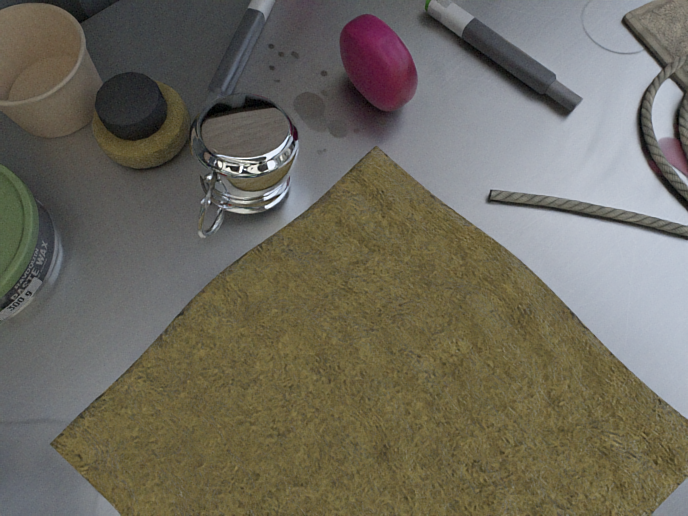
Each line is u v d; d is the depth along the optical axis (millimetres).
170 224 409
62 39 436
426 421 357
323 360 371
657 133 438
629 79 456
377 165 421
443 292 388
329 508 340
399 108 445
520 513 339
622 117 443
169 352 371
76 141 433
